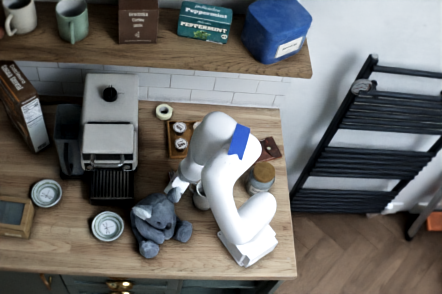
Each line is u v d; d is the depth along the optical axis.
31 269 1.397
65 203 1.520
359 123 1.771
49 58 1.255
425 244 2.657
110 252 1.461
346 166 2.049
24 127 1.474
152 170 1.628
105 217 1.505
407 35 1.533
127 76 1.464
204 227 1.550
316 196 2.285
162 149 1.675
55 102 1.703
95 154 1.306
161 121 1.734
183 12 1.291
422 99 1.654
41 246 1.434
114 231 1.489
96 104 1.395
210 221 1.564
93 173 1.532
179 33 1.336
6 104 1.520
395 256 2.593
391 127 1.821
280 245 1.556
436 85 1.760
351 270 2.516
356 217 2.686
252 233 1.276
